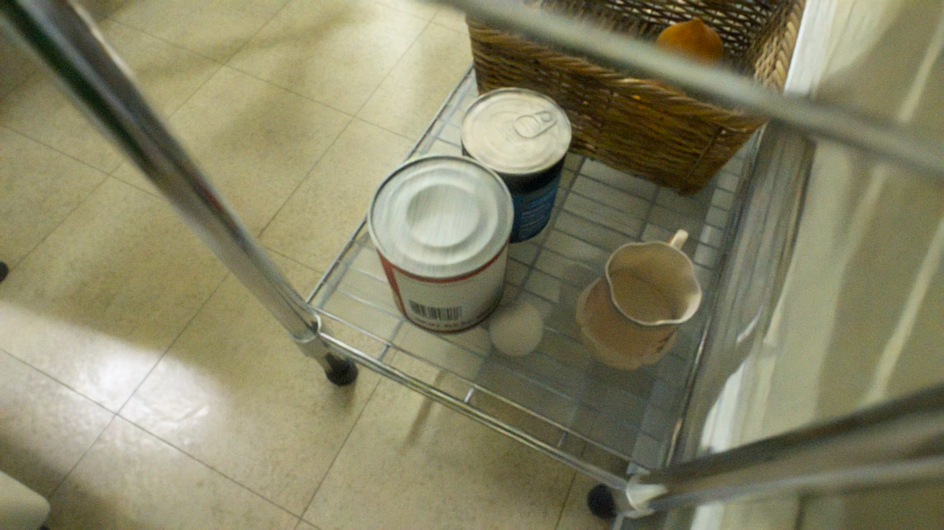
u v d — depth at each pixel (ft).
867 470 0.518
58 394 1.820
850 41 1.596
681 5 1.990
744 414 1.212
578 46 0.290
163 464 1.728
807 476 0.609
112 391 1.832
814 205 1.330
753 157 1.821
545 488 1.739
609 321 1.268
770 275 1.388
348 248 1.596
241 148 2.357
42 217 2.150
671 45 1.821
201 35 2.690
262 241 2.137
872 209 1.027
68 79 0.603
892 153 0.261
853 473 0.539
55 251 2.079
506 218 1.213
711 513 1.122
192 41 2.666
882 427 0.492
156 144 0.730
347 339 1.955
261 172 2.299
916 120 1.004
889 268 0.885
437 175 1.263
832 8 1.930
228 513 1.668
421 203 1.223
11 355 1.878
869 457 0.510
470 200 1.233
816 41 1.887
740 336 1.350
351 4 2.849
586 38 0.287
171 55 2.614
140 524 1.644
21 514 1.269
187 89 2.511
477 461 1.771
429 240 1.177
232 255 0.998
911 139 0.259
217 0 2.822
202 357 1.901
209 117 2.435
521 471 1.761
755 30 1.933
